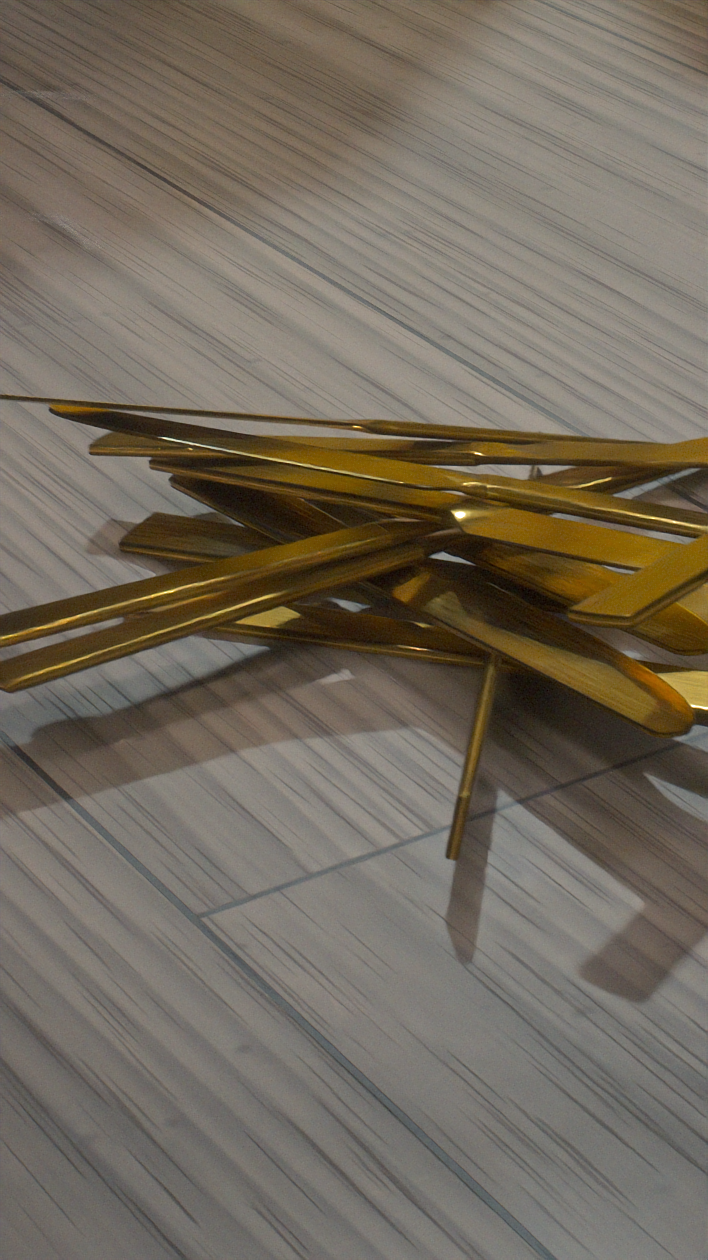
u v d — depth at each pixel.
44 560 0.808
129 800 0.707
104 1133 0.604
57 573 0.802
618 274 0.954
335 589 0.789
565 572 0.737
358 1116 0.606
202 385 0.897
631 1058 0.619
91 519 0.827
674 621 0.699
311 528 0.785
